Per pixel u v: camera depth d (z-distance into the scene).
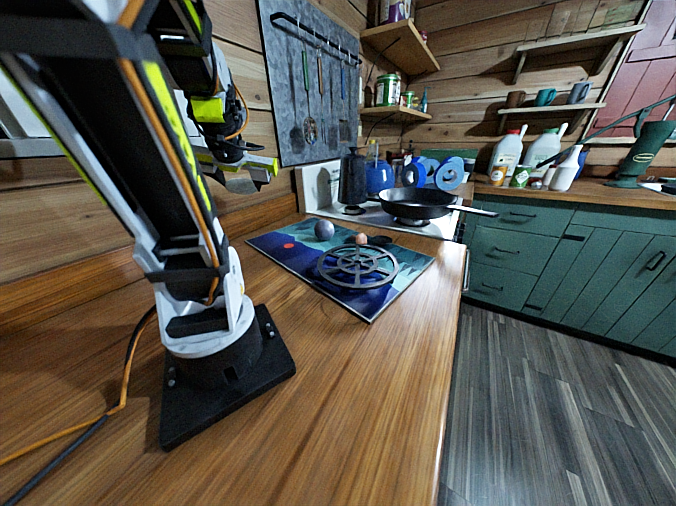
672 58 1.067
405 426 0.222
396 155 1.422
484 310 1.563
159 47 0.245
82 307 0.391
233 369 0.265
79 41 0.107
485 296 1.485
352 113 1.061
